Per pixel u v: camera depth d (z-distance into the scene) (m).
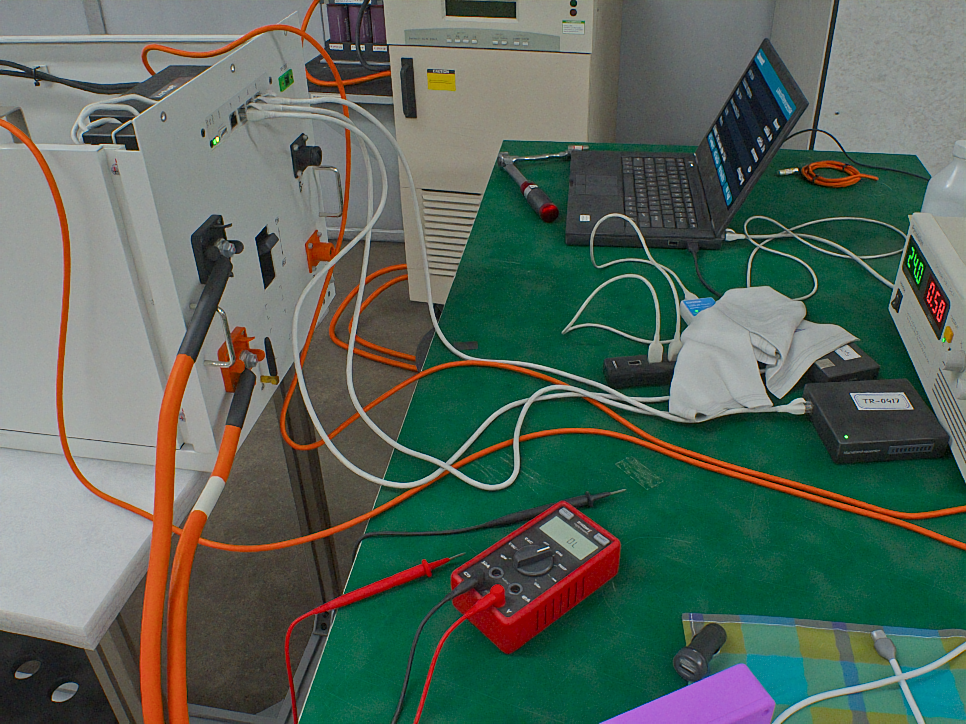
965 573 0.771
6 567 0.797
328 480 2.015
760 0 2.391
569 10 1.926
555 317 1.154
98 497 0.874
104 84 1.057
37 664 1.605
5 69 1.095
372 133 2.300
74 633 0.743
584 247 1.317
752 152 1.274
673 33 2.481
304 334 1.097
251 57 0.885
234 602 1.723
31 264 0.790
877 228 1.347
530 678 0.699
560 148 1.658
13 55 1.082
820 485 0.874
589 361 1.067
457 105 2.123
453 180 2.239
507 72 2.045
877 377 1.023
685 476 0.892
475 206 2.263
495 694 0.687
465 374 1.052
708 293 1.194
